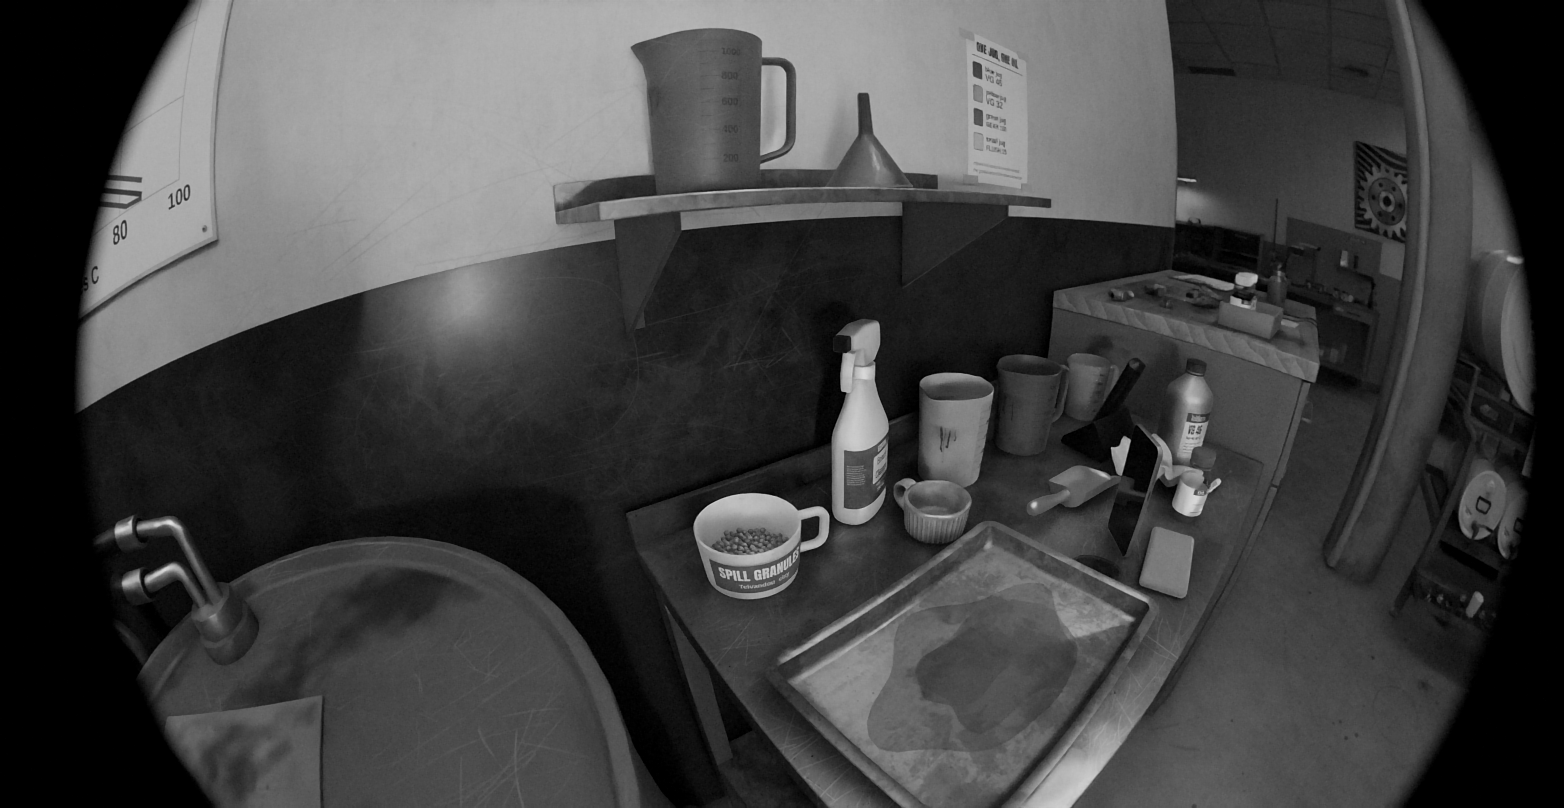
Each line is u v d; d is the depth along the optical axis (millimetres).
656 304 594
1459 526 665
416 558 374
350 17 265
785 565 544
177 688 118
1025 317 1074
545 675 285
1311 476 1997
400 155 367
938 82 738
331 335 372
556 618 312
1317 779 574
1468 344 772
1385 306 2732
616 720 239
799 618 520
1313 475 2001
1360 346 3108
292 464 364
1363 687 745
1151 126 1314
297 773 137
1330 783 530
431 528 491
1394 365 1053
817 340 753
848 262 743
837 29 606
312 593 304
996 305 994
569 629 304
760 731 394
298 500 374
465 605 337
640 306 505
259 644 222
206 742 100
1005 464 805
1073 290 1095
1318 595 1228
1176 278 1393
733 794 900
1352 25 1272
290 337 339
